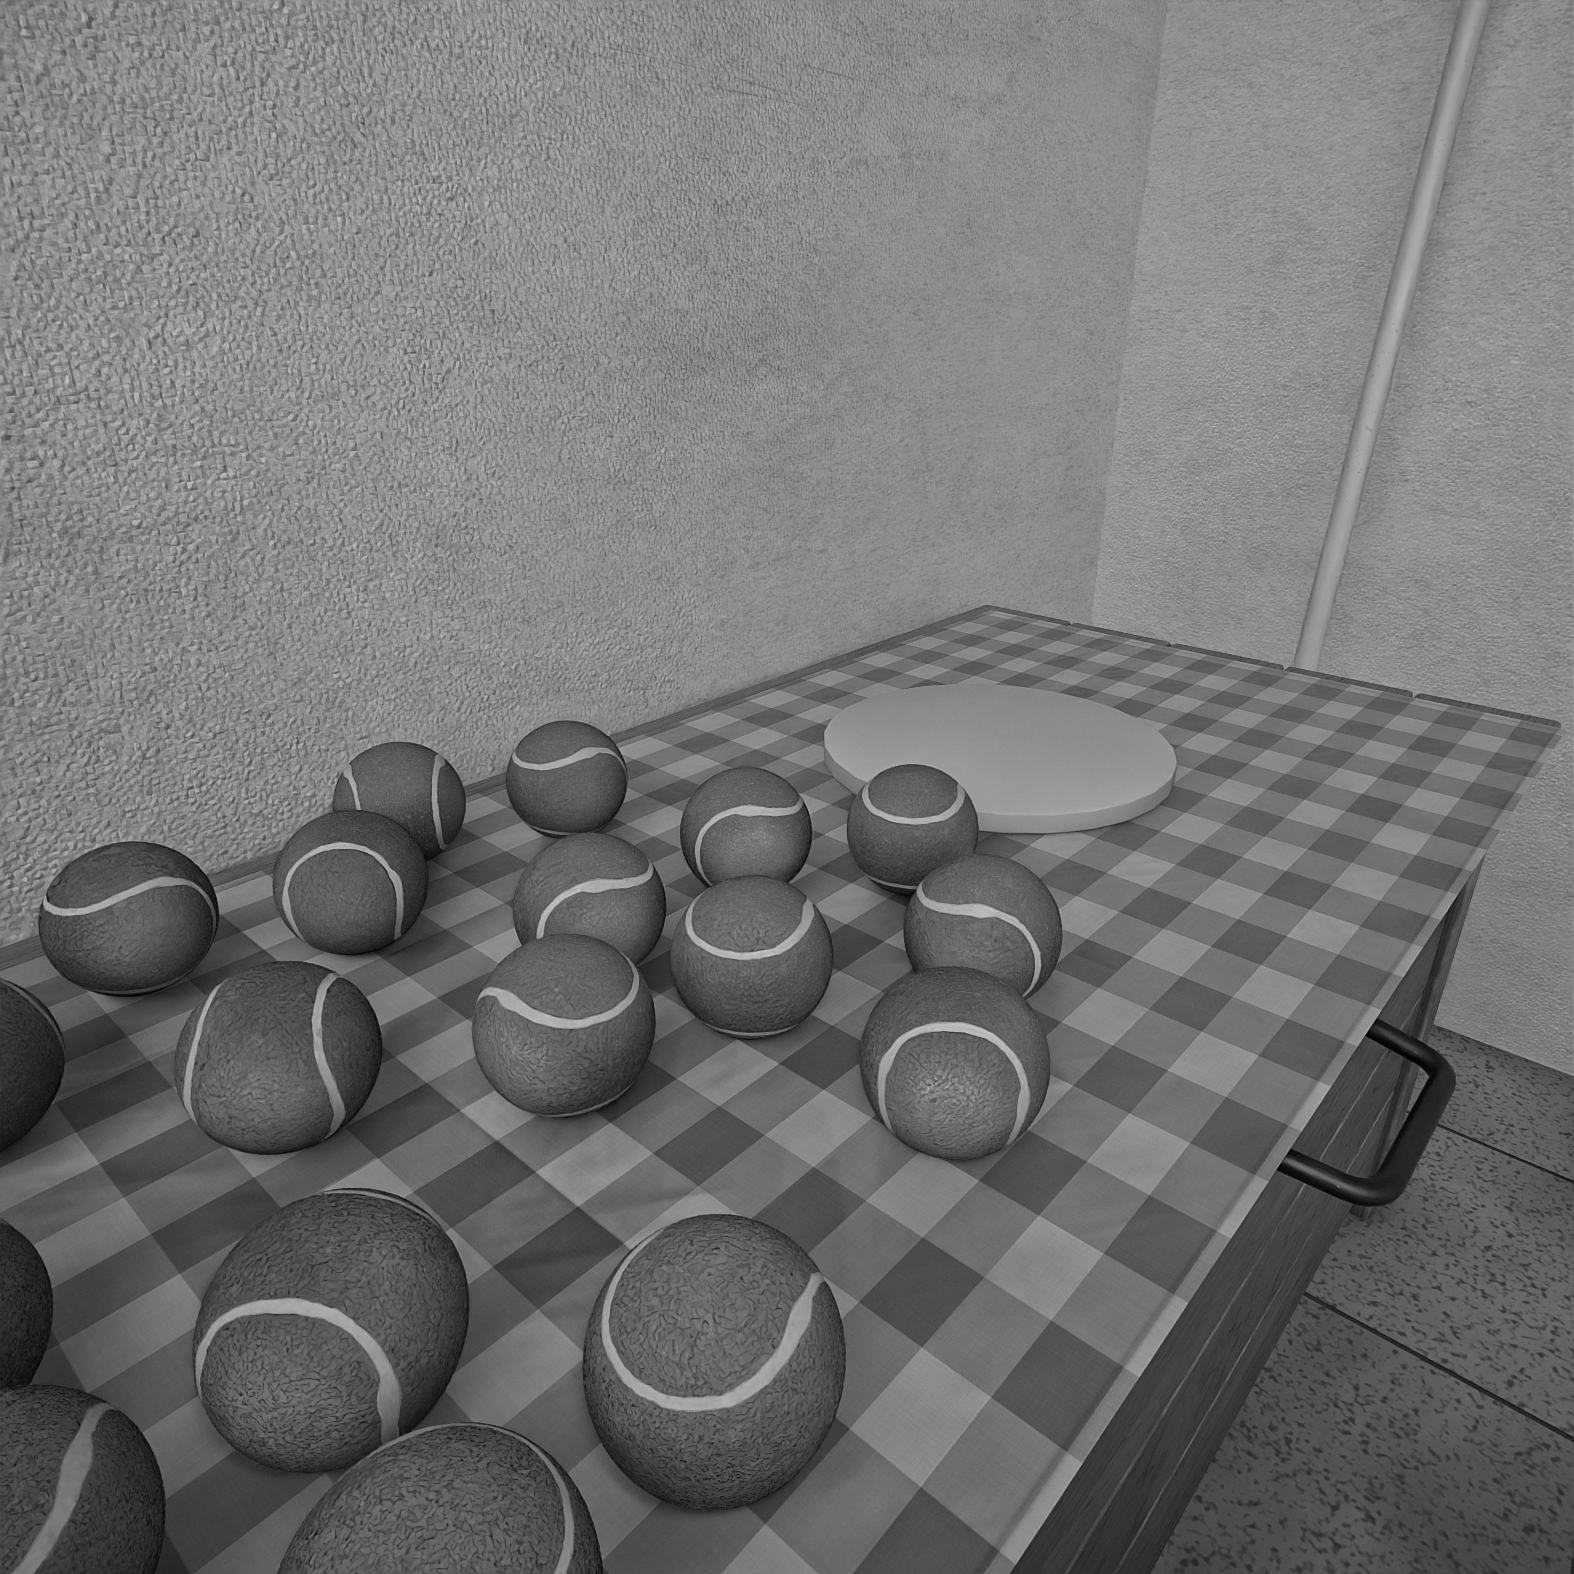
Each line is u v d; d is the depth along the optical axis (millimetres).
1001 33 920
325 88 544
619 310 711
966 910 434
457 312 629
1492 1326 871
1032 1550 413
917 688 811
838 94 802
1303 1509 738
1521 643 1065
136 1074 427
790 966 416
